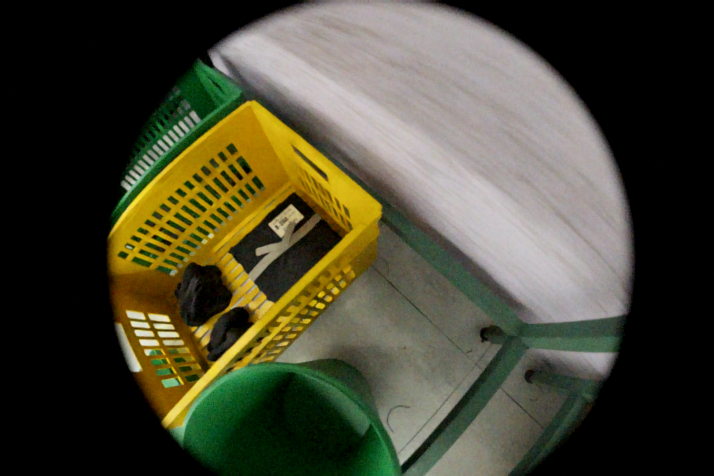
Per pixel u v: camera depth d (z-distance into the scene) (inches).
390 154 15.34
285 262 21.36
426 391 19.75
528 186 9.33
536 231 10.71
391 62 9.65
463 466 17.83
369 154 17.34
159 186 14.75
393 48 8.97
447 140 10.91
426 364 20.38
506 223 11.96
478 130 9.22
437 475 17.70
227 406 11.65
